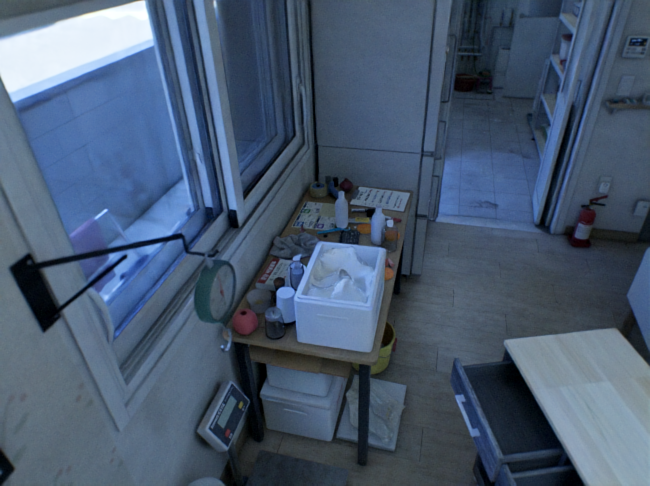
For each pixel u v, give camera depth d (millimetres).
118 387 1236
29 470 976
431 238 3580
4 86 893
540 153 4539
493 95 6357
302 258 2166
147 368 1358
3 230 851
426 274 3221
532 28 5753
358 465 2108
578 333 1595
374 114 2575
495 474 1306
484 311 2905
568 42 4247
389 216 2451
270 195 2180
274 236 2303
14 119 918
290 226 2397
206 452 1826
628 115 3000
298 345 1723
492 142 5058
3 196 843
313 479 1981
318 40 2427
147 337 1437
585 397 1384
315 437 2210
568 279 3136
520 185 4240
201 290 984
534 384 1427
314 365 1925
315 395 2102
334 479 1979
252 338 1758
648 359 2560
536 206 3723
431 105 2471
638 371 1457
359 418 1906
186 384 1600
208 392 1779
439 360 2594
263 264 2138
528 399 1532
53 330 995
